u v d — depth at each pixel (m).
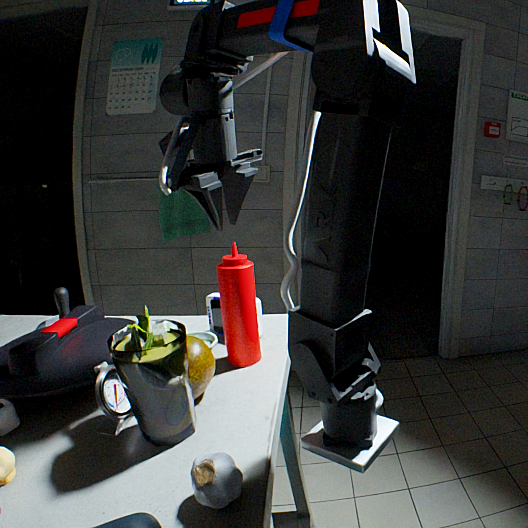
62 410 0.263
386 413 1.619
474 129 1.965
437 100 5.343
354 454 0.324
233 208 0.425
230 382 0.424
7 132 1.970
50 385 0.249
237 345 0.458
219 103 0.333
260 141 1.547
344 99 0.266
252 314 0.472
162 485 0.232
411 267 4.737
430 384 1.930
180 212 1.372
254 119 1.507
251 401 0.394
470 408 1.736
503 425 1.616
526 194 2.211
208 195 0.359
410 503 1.104
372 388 0.351
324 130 0.268
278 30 0.262
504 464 1.350
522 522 1.057
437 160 6.192
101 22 1.010
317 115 0.309
